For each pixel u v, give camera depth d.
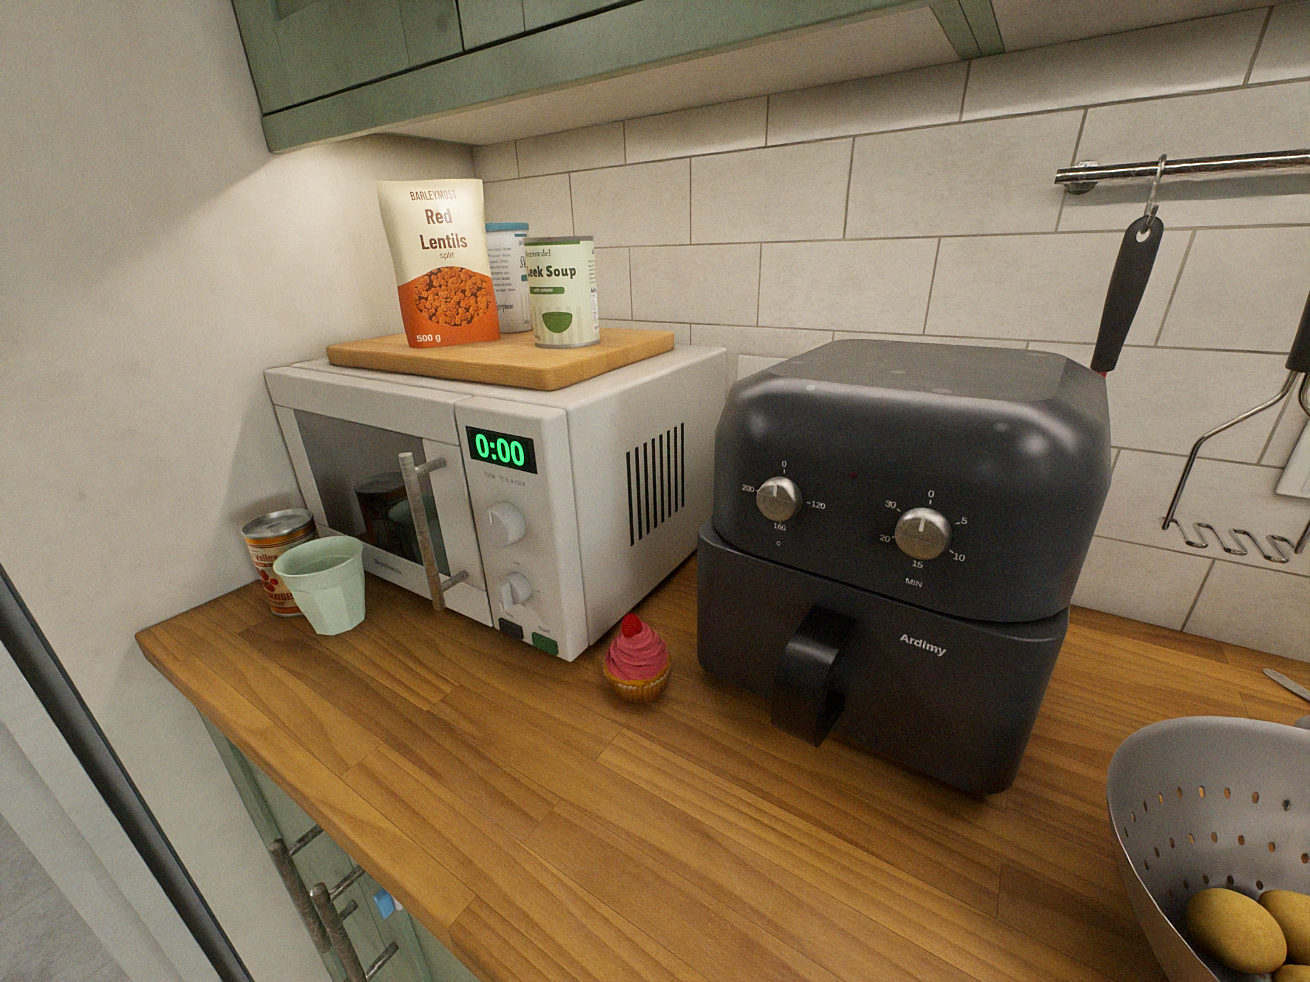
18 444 0.541
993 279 0.569
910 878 0.373
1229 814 0.357
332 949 0.878
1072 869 0.375
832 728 0.453
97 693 0.631
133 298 0.588
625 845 0.399
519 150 0.828
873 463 0.358
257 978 0.870
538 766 0.463
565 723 0.504
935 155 0.558
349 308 0.774
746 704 0.517
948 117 0.542
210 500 0.684
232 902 0.811
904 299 0.620
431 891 0.375
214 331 0.652
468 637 0.620
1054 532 0.325
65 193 0.532
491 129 0.750
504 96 0.454
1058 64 0.488
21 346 0.529
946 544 0.334
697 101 0.640
